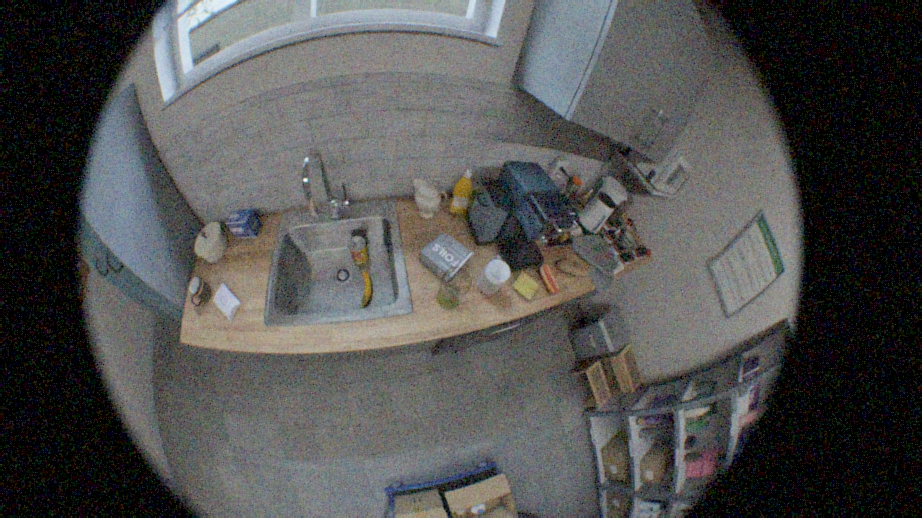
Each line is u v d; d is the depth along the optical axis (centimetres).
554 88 41.1
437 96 58.7
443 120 66.9
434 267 71.3
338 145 64.4
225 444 51.6
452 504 52.2
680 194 73.5
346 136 62.6
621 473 53.1
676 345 72.9
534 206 59.2
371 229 89.0
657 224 95.8
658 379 80.4
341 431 96.1
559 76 37.9
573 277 82.3
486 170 91.4
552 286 74.5
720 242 45.5
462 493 57.6
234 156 49.4
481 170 90.8
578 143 84.9
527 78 49.4
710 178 47.3
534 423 113.6
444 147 76.9
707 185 50.8
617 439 83.6
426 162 81.1
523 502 69.7
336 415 102.1
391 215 85.8
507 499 58.2
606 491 53.8
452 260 71.1
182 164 36.5
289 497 46.7
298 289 78.0
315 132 57.3
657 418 52.4
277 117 47.1
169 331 77.9
